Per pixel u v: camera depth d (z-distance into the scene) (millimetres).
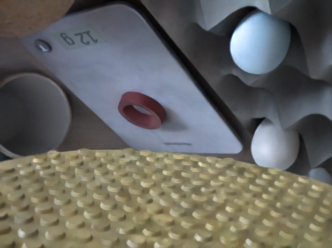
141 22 376
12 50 535
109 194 89
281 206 90
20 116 641
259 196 95
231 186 99
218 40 378
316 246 76
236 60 315
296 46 328
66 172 96
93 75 476
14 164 100
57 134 576
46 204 80
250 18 311
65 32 429
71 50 452
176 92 443
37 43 460
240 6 307
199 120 471
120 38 405
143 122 502
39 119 618
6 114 629
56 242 69
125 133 564
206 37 376
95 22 399
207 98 436
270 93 396
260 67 308
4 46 535
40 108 613
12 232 71
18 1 299
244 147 520
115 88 481
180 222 80
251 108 411
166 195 91
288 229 80
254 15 311
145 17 373
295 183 103
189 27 361
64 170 99
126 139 578
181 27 353
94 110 543
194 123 480
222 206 88
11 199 82
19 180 91
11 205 79
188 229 77
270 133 405
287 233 78
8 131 630
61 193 87
